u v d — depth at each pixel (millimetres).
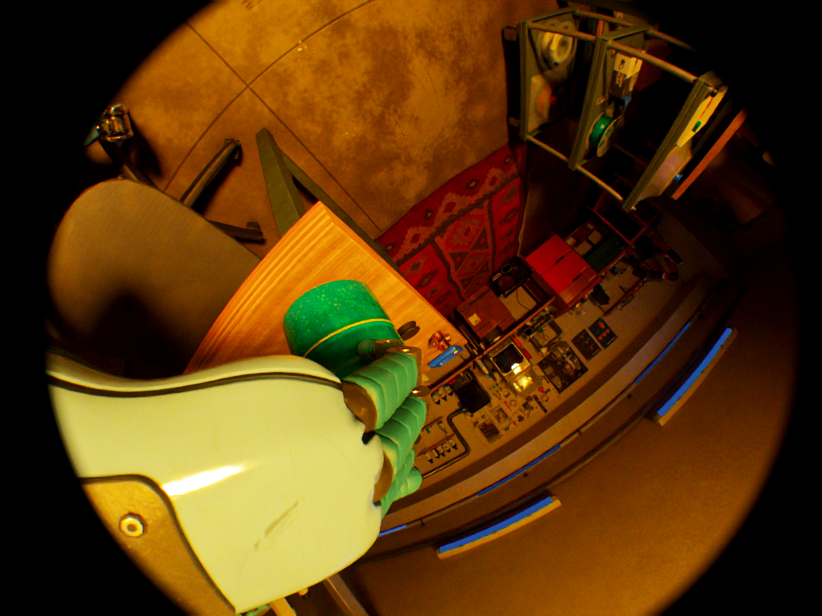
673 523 565
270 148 378
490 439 2898
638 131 1643
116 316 231
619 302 2561
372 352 98
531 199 1740
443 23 430
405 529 2495
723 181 428
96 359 500
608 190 708
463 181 1160
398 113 673
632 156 692
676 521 560
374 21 365
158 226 215
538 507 1422
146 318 287
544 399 2843
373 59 467
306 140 589
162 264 253
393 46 453
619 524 823
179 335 372
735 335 1092
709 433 790
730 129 277
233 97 359
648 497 830
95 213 132
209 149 422
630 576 495
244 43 266
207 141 402
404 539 2216
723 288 1709
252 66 324
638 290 2562
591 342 2805
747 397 675
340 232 167
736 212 441
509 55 604
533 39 463
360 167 791
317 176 721
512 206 1660
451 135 869
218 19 185
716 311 1591
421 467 3165
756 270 1215
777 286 824
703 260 1912
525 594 759
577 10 357
